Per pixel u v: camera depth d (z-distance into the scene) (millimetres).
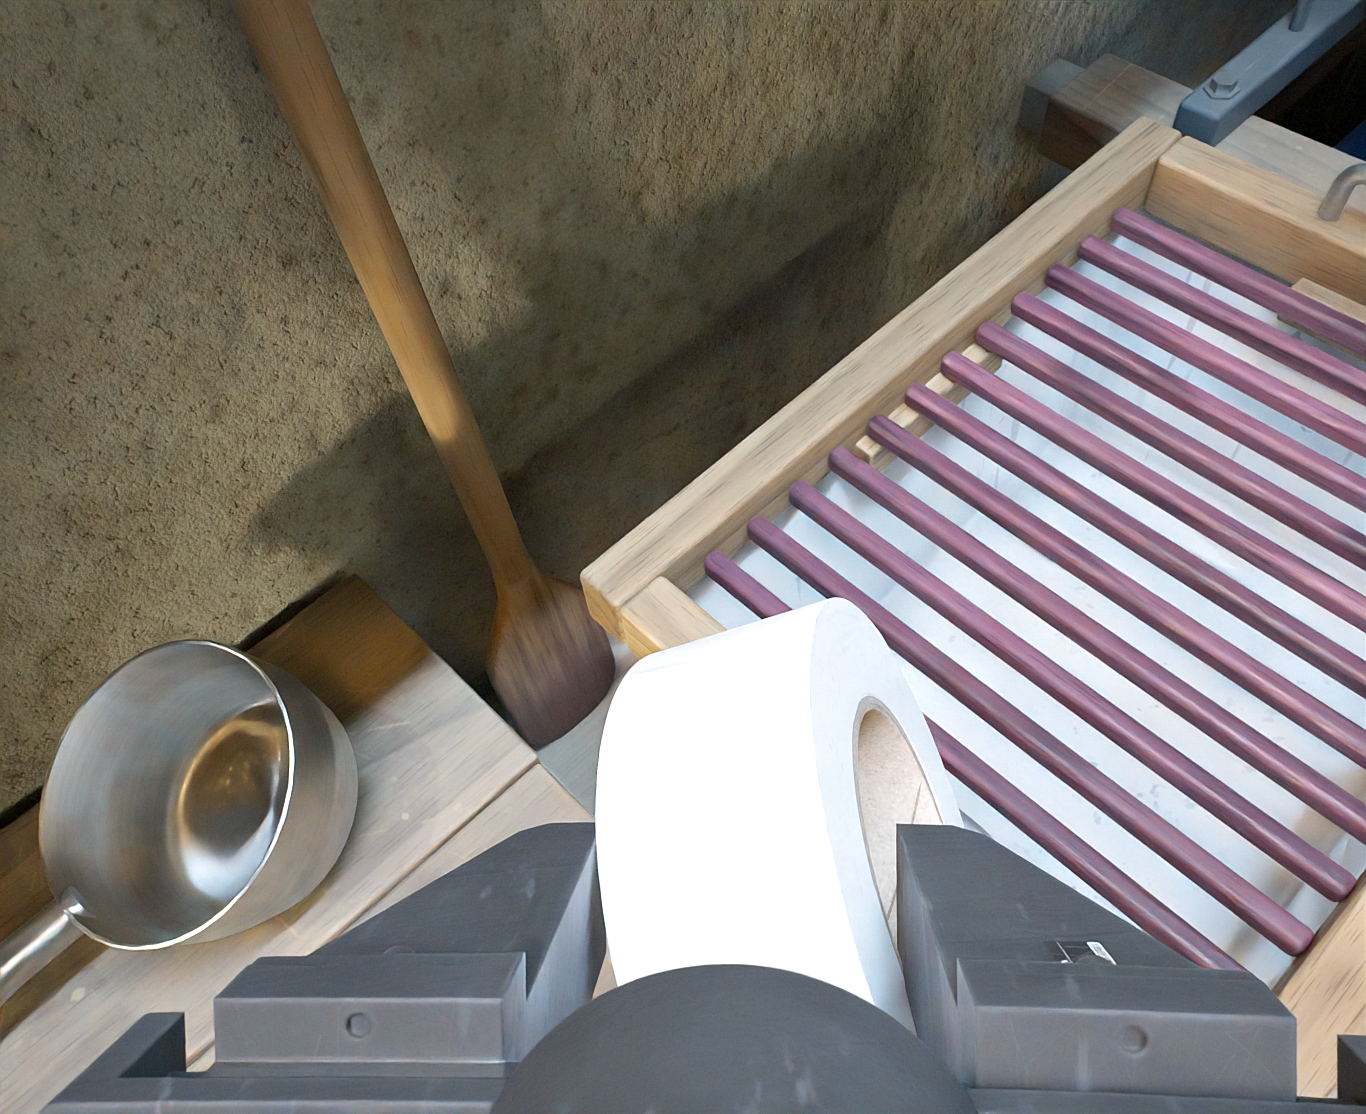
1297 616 822
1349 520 805
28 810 594
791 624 236
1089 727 787
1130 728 549
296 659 631
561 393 722
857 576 800
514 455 725
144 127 454
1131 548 615
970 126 885
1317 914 613
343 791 524
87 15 419
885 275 925
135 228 473
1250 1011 136
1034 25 867
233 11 452
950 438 785
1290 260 717
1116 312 699
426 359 554
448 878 198
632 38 599
